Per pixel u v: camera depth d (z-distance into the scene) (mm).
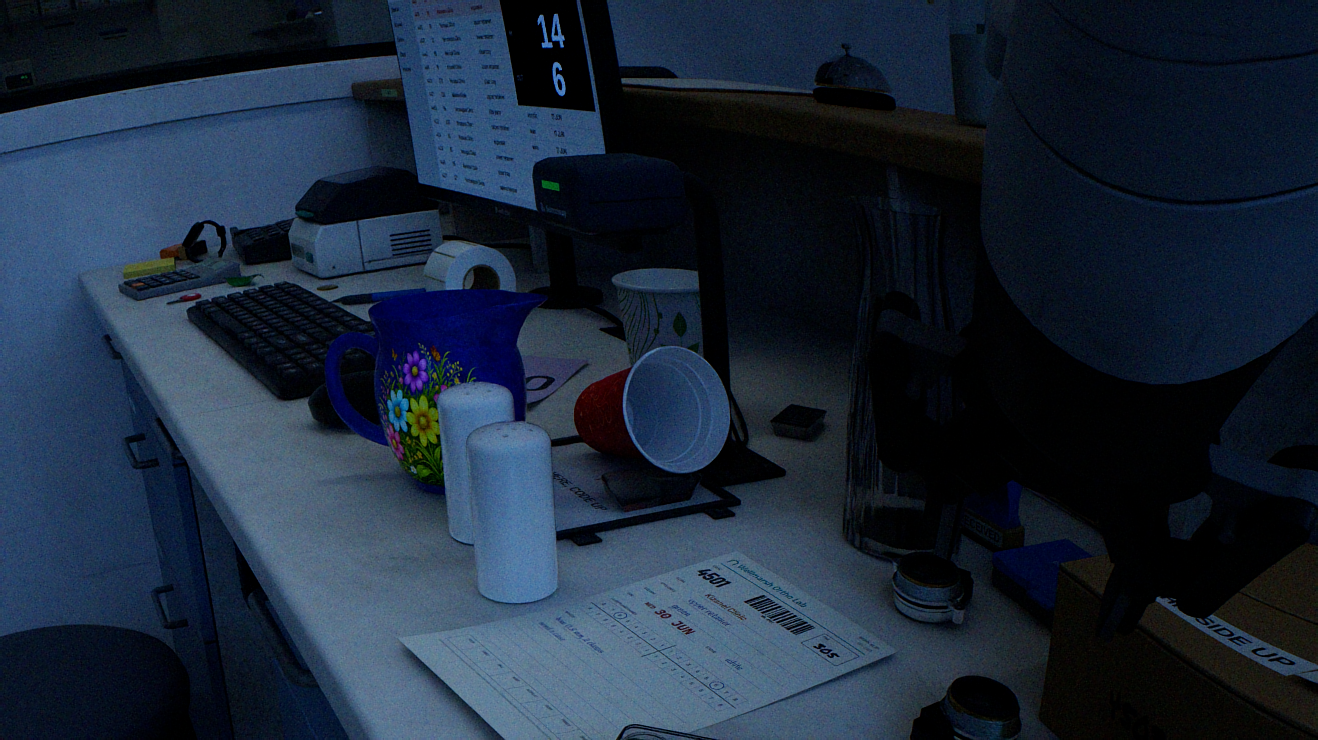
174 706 1344
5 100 1840
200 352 1258
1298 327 168
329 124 1855
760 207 1080
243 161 1874
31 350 1987
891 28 1777
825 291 1016
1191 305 160
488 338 724
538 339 1103
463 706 560
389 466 856
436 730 547
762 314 1100
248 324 1246
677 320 781
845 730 480
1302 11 120
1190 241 151
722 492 712
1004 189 183
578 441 838
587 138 939
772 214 1063
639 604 612
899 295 279
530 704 543
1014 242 189
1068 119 152
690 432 740
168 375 1193
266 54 1842
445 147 1274
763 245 1102
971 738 428
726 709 514
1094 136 149
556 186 664
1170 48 130
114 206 1890
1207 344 167
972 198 671
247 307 1323
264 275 1603
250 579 1590
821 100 847
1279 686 303
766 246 1097
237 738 1747
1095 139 149
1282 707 293
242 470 901
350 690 597
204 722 1947
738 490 721
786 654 539
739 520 682
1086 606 395
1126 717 375
